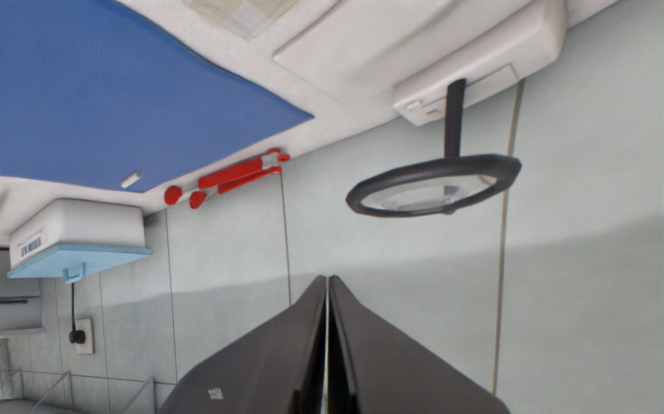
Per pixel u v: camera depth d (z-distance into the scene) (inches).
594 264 11.15
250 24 9.65
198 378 2.70
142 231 26.93
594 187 10.96
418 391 2.14
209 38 10.14
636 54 10.33
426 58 10.95
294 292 20.69
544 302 12.15
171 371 30.21
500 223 12.70
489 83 11.19
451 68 10.91
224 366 2.78
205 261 25.48
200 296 26.44
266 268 21.83
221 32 9.93
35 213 25.99
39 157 17.24
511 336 13.06
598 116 10.79
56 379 47.52
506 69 10.70
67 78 11.48
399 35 10.03
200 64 11.03
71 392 44.72
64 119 14.05
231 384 2.56
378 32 9.88
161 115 14.25
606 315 11.13
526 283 12.43
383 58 10.84
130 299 32.89
